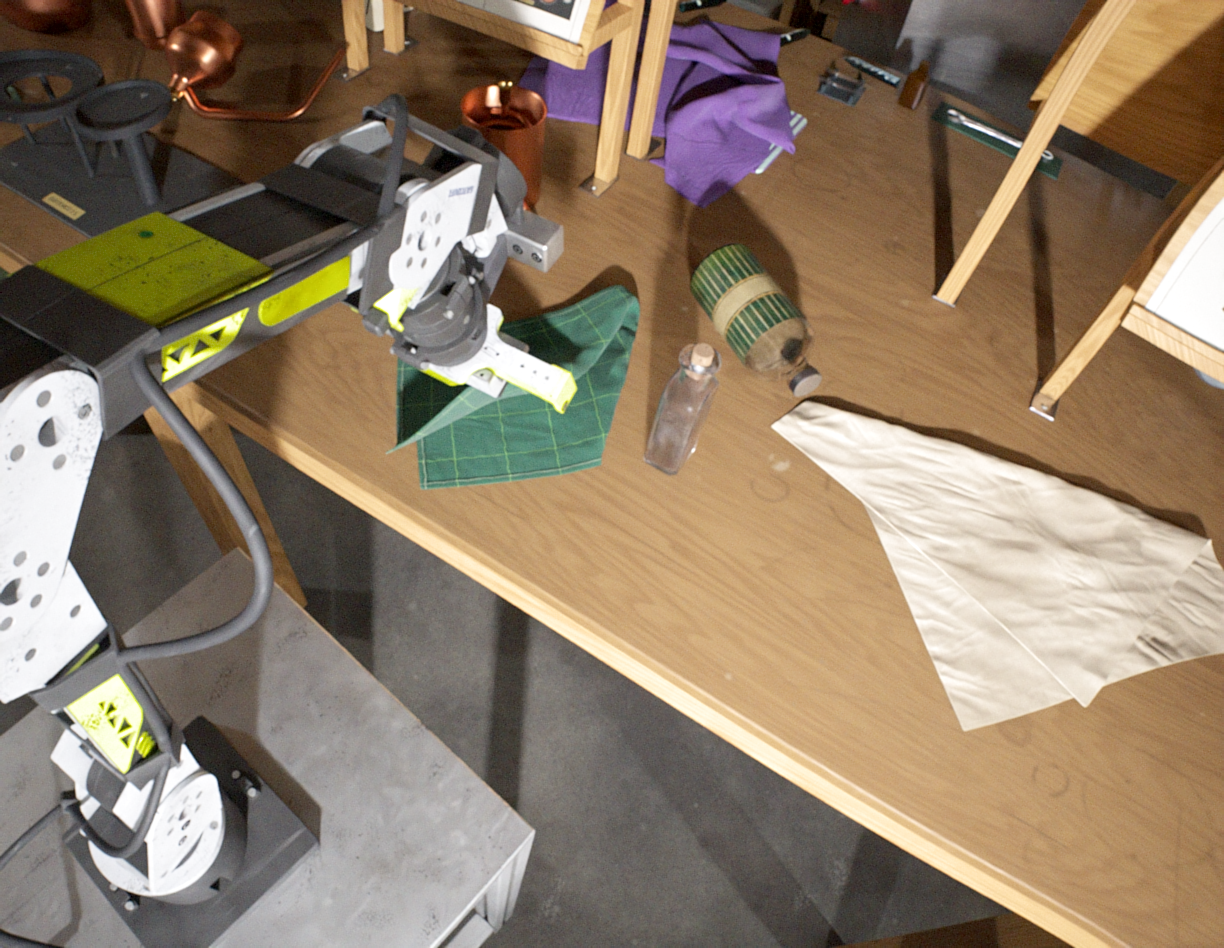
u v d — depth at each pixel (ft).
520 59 3.628
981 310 2.964
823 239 3.096
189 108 3.189
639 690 4.963
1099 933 1.759
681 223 3.057
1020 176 2.471
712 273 2.606
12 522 0.812
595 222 3.005
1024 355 2.850
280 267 1.037
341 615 5.032
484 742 4.683
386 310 1.454
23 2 3.333
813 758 1.933
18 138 2.995
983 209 3.359
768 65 3.837
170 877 1.577
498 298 2.718
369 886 1.863
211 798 1.592
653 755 4.746
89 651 1.042
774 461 2.444
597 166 3.106
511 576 2.144
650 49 2.879
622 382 2.523
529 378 1.762
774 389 2.615
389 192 1.183
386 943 1.794
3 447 0.758
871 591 2.218
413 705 4.761
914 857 4.551
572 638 2.304
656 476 2.363
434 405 2.405
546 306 2.722
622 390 2.543
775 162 3.363
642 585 2.150
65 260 0.936
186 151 3.015
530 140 2.743
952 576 2.266
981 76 4.176
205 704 2.060
